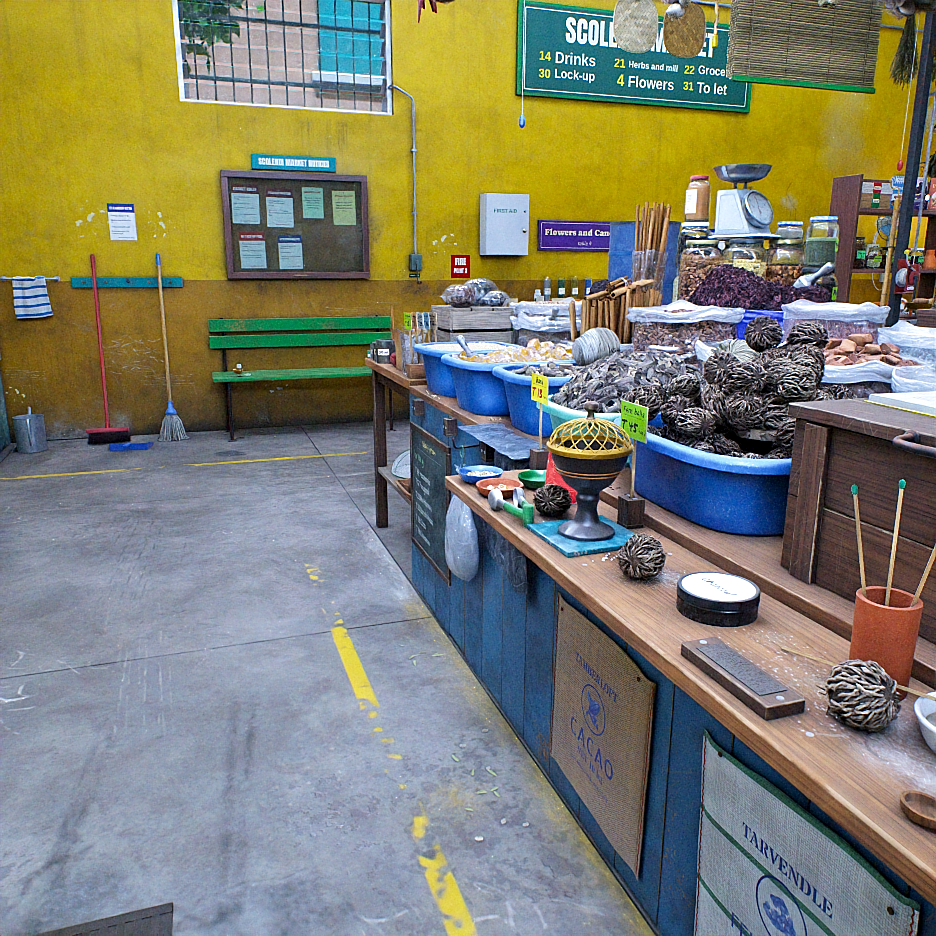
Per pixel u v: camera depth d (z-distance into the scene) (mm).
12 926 1471
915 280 3639
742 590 1018
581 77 6201
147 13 5185
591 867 1620
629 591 1098
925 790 680
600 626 1581
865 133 7217
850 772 704
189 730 2095
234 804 1807
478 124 6055
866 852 959
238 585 3051
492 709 2199
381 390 3571
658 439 1343
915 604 809
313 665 2439
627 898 1540
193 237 5588
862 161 7277
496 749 2016
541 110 6189
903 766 713
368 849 1668
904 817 647
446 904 1523
